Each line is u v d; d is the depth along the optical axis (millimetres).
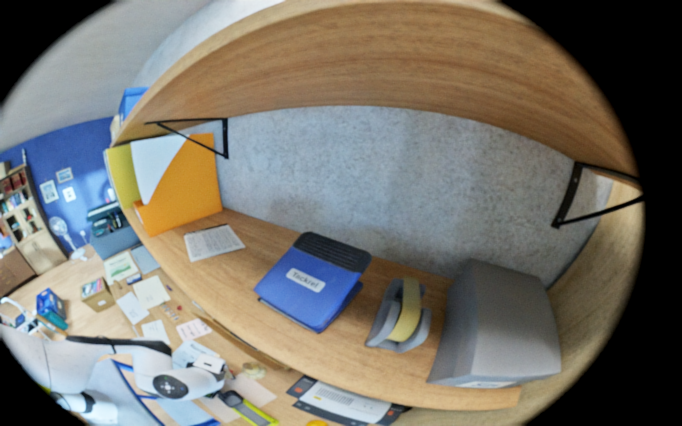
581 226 89
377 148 278
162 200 400
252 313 237
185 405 364
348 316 238
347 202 360
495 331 100
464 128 183
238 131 417
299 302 203
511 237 203
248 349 363
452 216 259
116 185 505
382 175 297
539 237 164
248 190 502
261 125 372
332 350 182
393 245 349
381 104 216
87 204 1821
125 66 453
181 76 89
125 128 247
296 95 204
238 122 402
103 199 2078
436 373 112
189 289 265
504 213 200
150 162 338
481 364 69
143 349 196
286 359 168
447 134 204
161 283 736
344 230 396
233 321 218
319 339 200
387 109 232
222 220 514
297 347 187
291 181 408
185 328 529
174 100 157
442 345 157
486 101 86
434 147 226
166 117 257
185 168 419
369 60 78
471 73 52
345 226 390
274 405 275
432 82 91
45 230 1010
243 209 558
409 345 147
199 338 500
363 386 125
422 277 312
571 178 87
